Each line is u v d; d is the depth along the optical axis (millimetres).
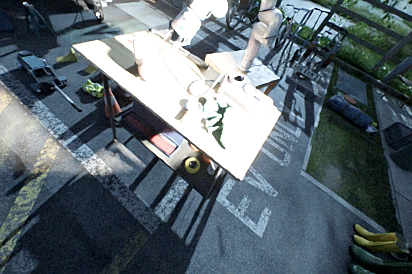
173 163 1061
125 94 1497
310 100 2564
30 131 1164
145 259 921
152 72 670
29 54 1422
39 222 894
